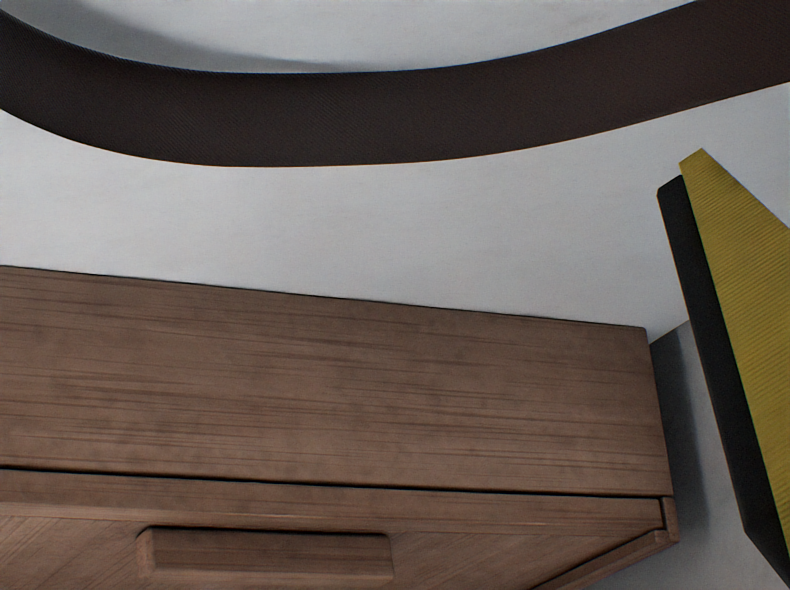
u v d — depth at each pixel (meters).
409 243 0.547
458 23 0.432
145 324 0.542
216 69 0.439
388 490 0.561
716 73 0.428
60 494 0.509
